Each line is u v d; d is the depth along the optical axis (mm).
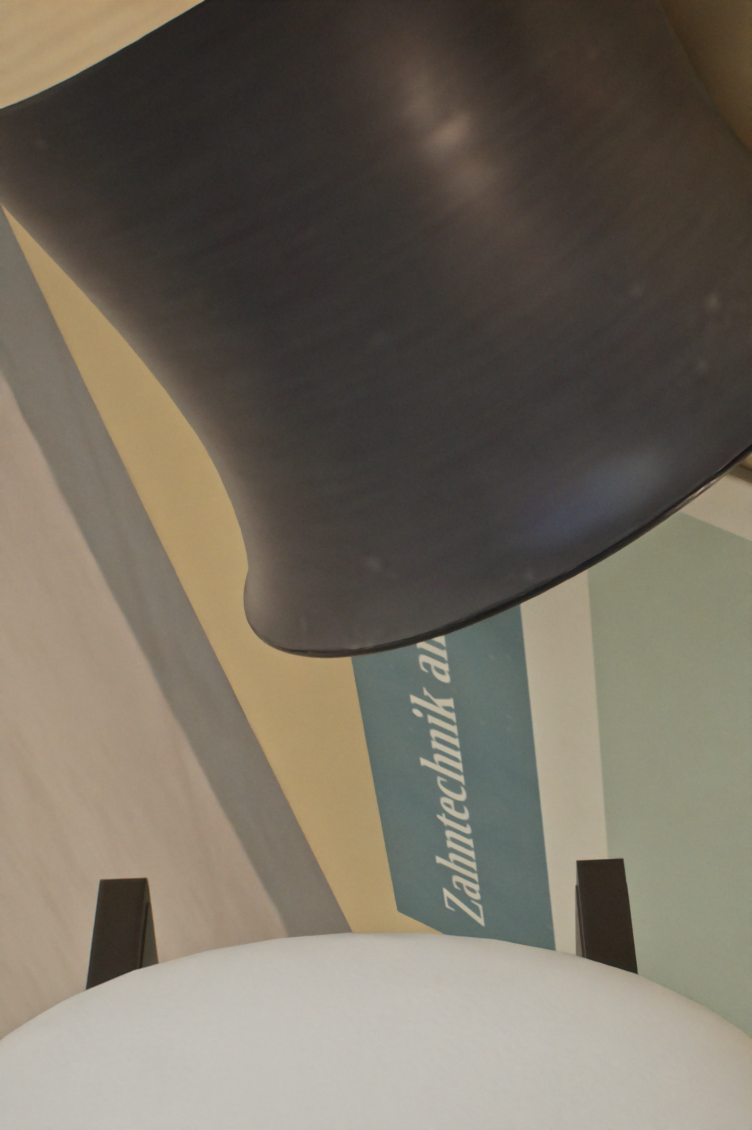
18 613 656
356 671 616
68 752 682
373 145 351
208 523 611
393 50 346
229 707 731
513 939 672
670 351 375
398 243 359
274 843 760
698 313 377
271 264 360
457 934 686
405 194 355
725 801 575
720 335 378
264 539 401
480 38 351
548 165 362
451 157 355
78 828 691
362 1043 194
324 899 786
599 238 369
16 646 658
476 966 204
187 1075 193
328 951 205
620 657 556
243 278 362
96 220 362
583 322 370
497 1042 196
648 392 374
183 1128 189
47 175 359
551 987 204
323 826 690
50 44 343
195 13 338
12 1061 204
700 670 545
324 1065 192
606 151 368
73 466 660
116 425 601
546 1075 194
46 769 676
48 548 659
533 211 363
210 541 617
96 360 586
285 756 673
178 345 377
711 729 558
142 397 587
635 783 589
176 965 207
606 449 373
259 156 349
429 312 364
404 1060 193
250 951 206
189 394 388
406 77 348
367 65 345
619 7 370
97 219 362
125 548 682
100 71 343
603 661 561
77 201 361
